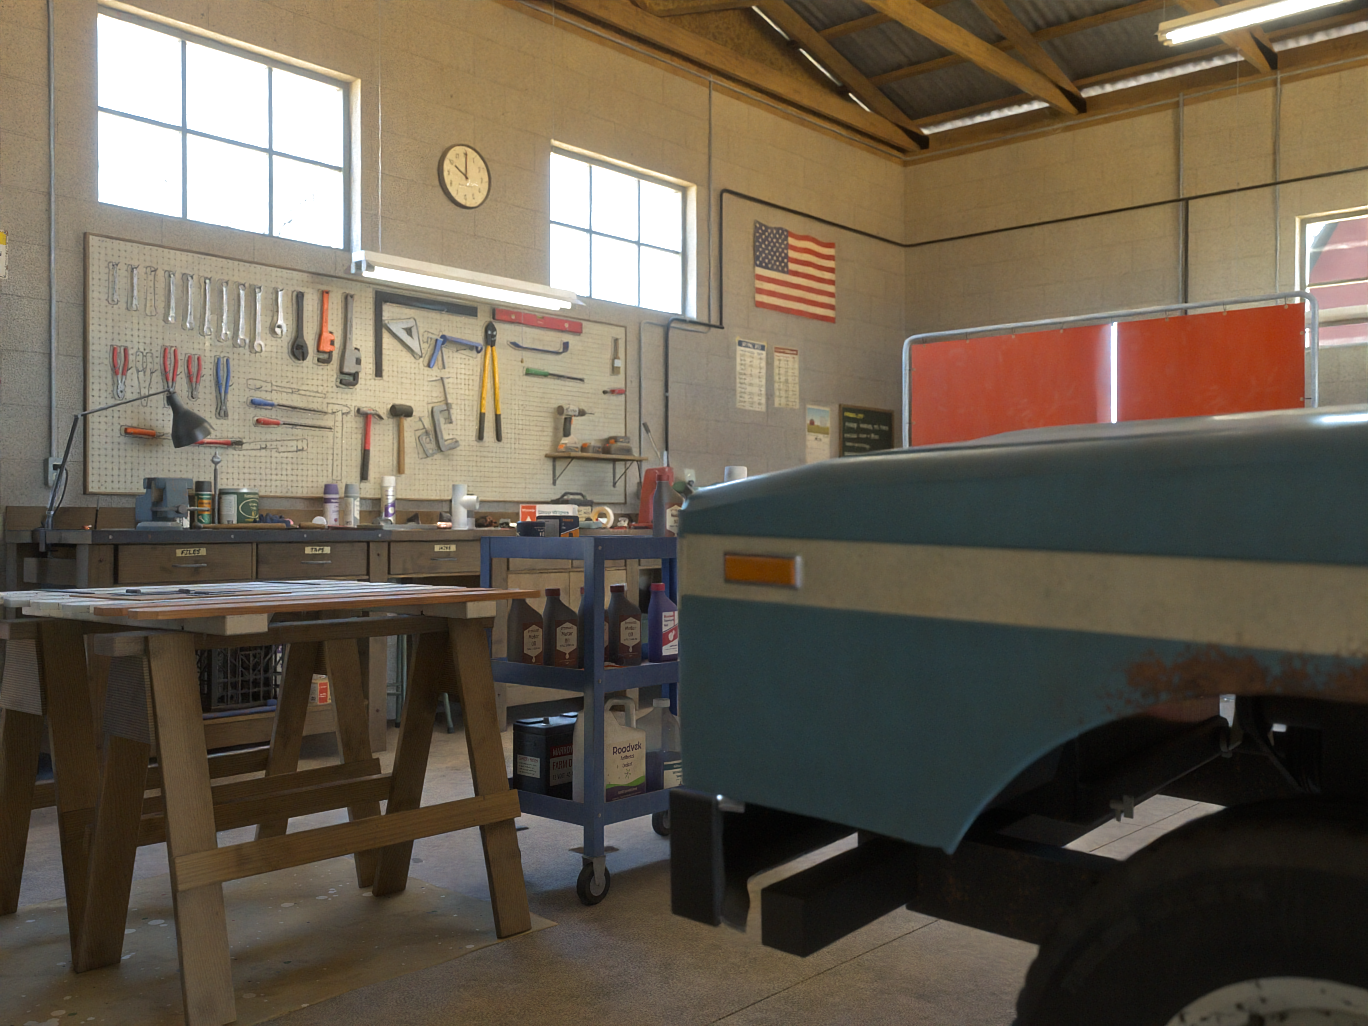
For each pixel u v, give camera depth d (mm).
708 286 7840
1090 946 1273
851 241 9026
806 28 8456
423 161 6222
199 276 5324
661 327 7512
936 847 1784
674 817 1556
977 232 9168
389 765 4893
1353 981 1135
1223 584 1124
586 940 2835
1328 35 7860
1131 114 8449
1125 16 7890
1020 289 8946
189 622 2518
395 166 6098
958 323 9261
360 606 2655
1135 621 1177
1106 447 1212
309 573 4944
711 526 1501
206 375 5343
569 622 3429
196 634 2538
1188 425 1514
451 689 3113
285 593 2891
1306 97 7751
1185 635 1145
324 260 5801
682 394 7650
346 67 5899
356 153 5974
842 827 1875
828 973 2631
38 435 4866
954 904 1770
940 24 7349
